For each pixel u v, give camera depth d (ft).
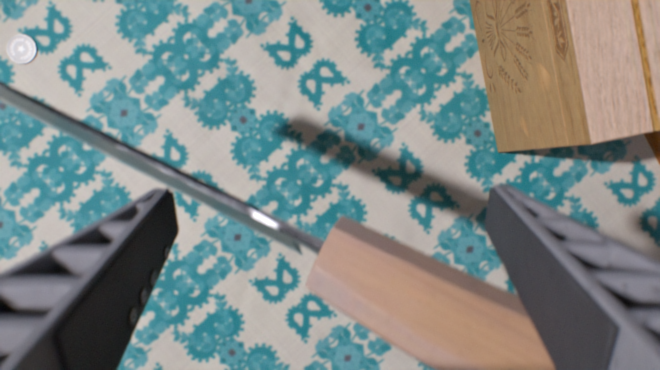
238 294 1.439
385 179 1.432
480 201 1.440
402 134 1.428
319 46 1.413
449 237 1.443
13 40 1.392
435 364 0.374
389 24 1.414
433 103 1.426
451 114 1.428
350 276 0.385
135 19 1.401
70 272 0.330
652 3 0.927
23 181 1.414
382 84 1.421
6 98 0.556
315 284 0.396
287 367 1.450
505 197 0.411
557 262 0.313
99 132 0.446
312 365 1.451
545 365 0.360
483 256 1.447
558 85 1.014
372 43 1.415
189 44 1.407
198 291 1.436
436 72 1.422
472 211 1.441
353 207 1.434
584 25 0.927
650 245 1.454
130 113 1.412
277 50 1.412
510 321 0.369
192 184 0.431
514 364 0.361
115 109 1.410
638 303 0.297
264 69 1.413
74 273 0.331
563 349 0.305
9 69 1.401
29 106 0.507
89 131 0.447
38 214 1.419
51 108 0.454
